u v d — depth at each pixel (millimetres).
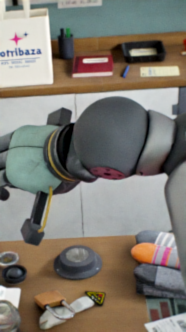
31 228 597
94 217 2514
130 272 1188
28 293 1154
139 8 2522
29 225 602
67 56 2510
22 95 2247
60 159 576
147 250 1195
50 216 2515
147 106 2262
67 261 1197
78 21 2554
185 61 2381
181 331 1034
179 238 476
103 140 501
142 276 1133
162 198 2462
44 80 2258
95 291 1145
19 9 2533
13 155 615
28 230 599
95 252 1250
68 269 1189
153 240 1234
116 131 499
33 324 1077
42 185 613
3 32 2165
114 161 506
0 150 683
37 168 604
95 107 517
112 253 1249
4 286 1179
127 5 2517
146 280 1122
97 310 1097
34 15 2262
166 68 2322
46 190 618
